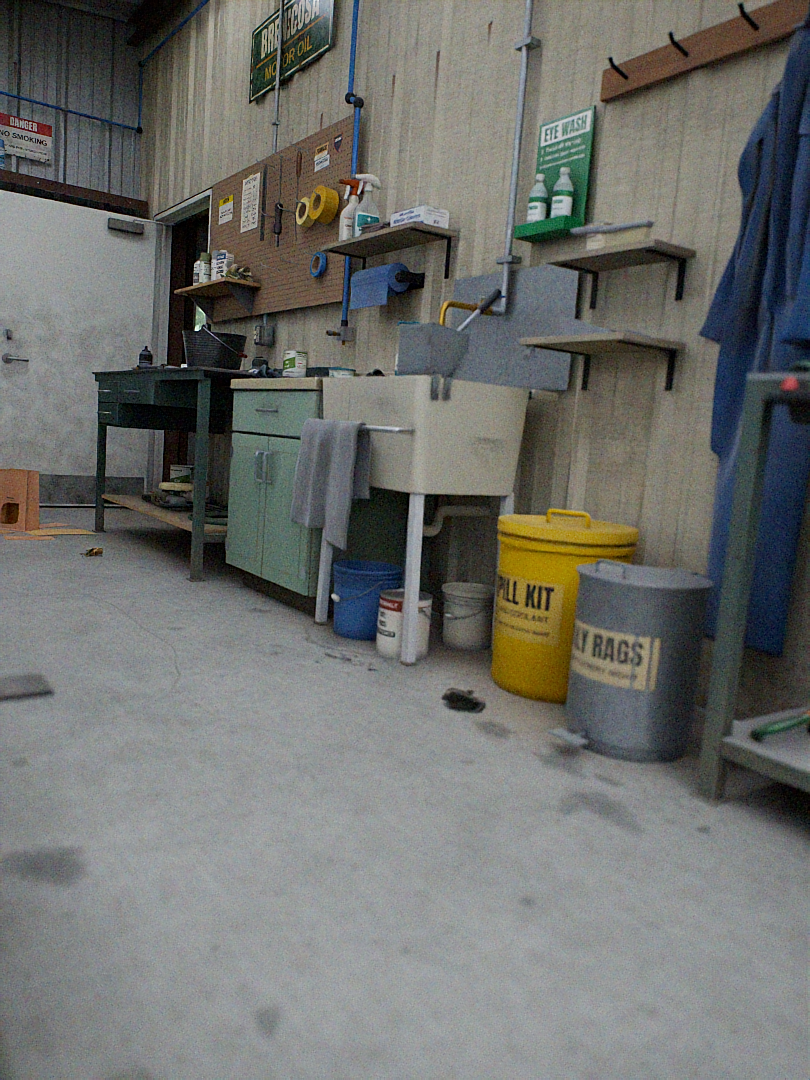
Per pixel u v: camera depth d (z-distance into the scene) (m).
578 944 1.175
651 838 1.513
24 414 5.558
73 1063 0.893
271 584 3.345
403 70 3.444
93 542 4.385
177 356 6.148
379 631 2.614
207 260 4.720
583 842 1.478
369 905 1.232
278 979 1.053
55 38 5.711
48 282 5.523
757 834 1.562
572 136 2.646
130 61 6.006
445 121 3.226
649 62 2.387
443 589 2.782
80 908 1.171
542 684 2.250
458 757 1.826
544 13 2.786
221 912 1.187
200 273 4.732
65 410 5.694
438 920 1.207
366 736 1.910
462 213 3.142
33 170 5.749
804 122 1.922
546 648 2.235
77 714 1.910
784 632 2.035
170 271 6.029
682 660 1.857
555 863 1.397
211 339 4.188
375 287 3.330
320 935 1.151
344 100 3.833
